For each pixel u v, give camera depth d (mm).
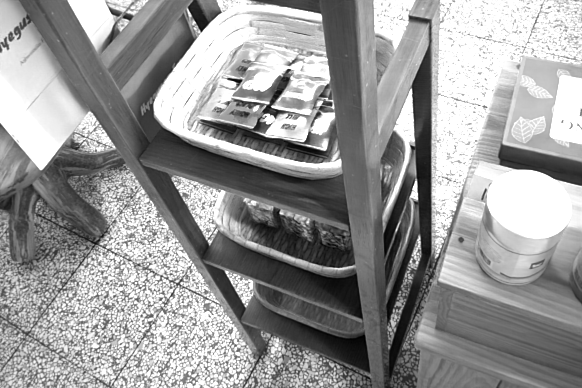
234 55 811
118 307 1525
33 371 1441
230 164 700
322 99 702
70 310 1536
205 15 787
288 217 901
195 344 1437
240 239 886
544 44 1915
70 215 1614
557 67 819
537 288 559
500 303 559
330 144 684
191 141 685
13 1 557
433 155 921
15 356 1471
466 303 591
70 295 1564
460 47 1956
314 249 936
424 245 1328
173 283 1548
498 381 681
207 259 957
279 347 1406
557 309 544
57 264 1629
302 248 940
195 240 925
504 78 911
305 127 676
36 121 624
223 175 691
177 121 733
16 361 1462
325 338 1149
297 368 1370
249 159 663
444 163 1675
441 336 678
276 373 1369
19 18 569
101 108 645
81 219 1618
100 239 1663
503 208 502
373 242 632
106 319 1508
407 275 1478
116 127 673
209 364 1402
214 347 1426
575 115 764
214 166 701
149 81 785
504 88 898
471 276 575
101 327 1495
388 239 938
